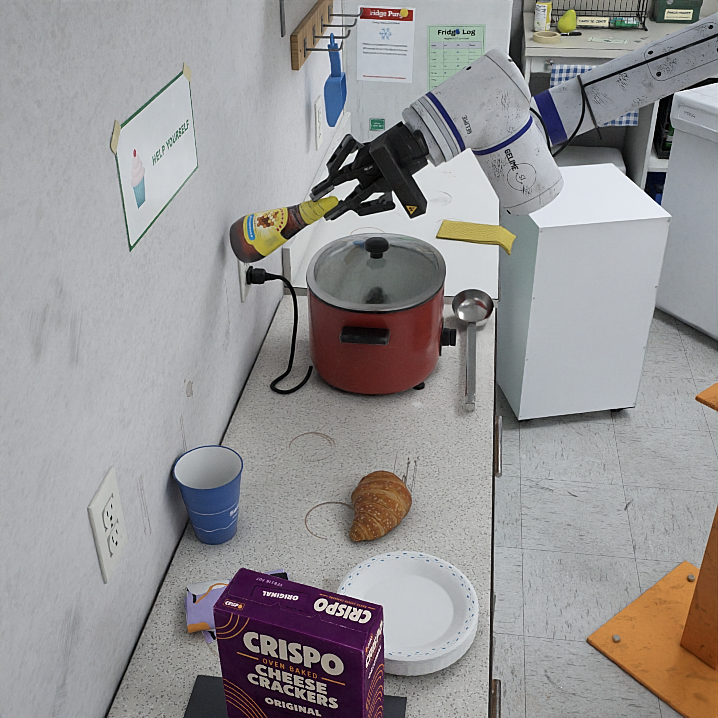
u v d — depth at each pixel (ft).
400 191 4.263
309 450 4.809
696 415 9.983
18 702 2.783
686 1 12.495
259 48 5.216
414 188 4.283
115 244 3.303
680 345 11.188
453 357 5.556
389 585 3.895
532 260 8.752
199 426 4.516
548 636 7.465
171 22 3.735
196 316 4.346
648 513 8.682
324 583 4.025
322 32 6.886
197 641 3.763
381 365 5.037
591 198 9.037
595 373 9.530
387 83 11.678
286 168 6.168
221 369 4.855
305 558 4.153
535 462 9.330
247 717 3.249
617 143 14.254
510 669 7.195
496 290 6.261
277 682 3.073
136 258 3.519
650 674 7.095
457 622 3.699
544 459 9.369
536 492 8.945
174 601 3.944
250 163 5.184
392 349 4.991
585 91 4.695
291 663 2.997
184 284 4.131
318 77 7.137
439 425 4.983
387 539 4.251
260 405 5.152
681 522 8.576
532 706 6.911
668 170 10.812
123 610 3.630
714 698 6.909
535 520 8.613
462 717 3.452
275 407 5.135
